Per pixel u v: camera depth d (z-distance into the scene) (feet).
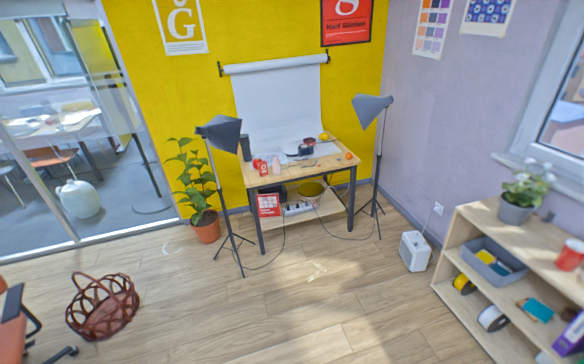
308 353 5.329
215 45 6.603
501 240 4.225
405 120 7.582
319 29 7.086
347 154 6.795
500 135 5.035
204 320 6.058
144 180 11.598
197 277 7.074
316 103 8.035
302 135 8.146
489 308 5.009
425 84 6.578
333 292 6.429
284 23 6.785
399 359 5.130
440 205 6.895
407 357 5.149
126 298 5.976
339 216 8.738
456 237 5.404
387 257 7.200
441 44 5.885
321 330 5.691
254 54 6.948
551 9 3.918
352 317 5.882
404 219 8.406
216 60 6.773
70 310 5.882
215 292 6.653
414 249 6.364
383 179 9.367
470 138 5.671
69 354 5.515
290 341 5.546
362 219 8.539
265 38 6.834
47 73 15.102
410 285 6.445
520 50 4.419
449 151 6.287
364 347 5.351
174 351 5.537
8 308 4.159
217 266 7.339
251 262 7.375
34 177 7.052
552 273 3.674
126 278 6.637
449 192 6.549
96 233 8.854
